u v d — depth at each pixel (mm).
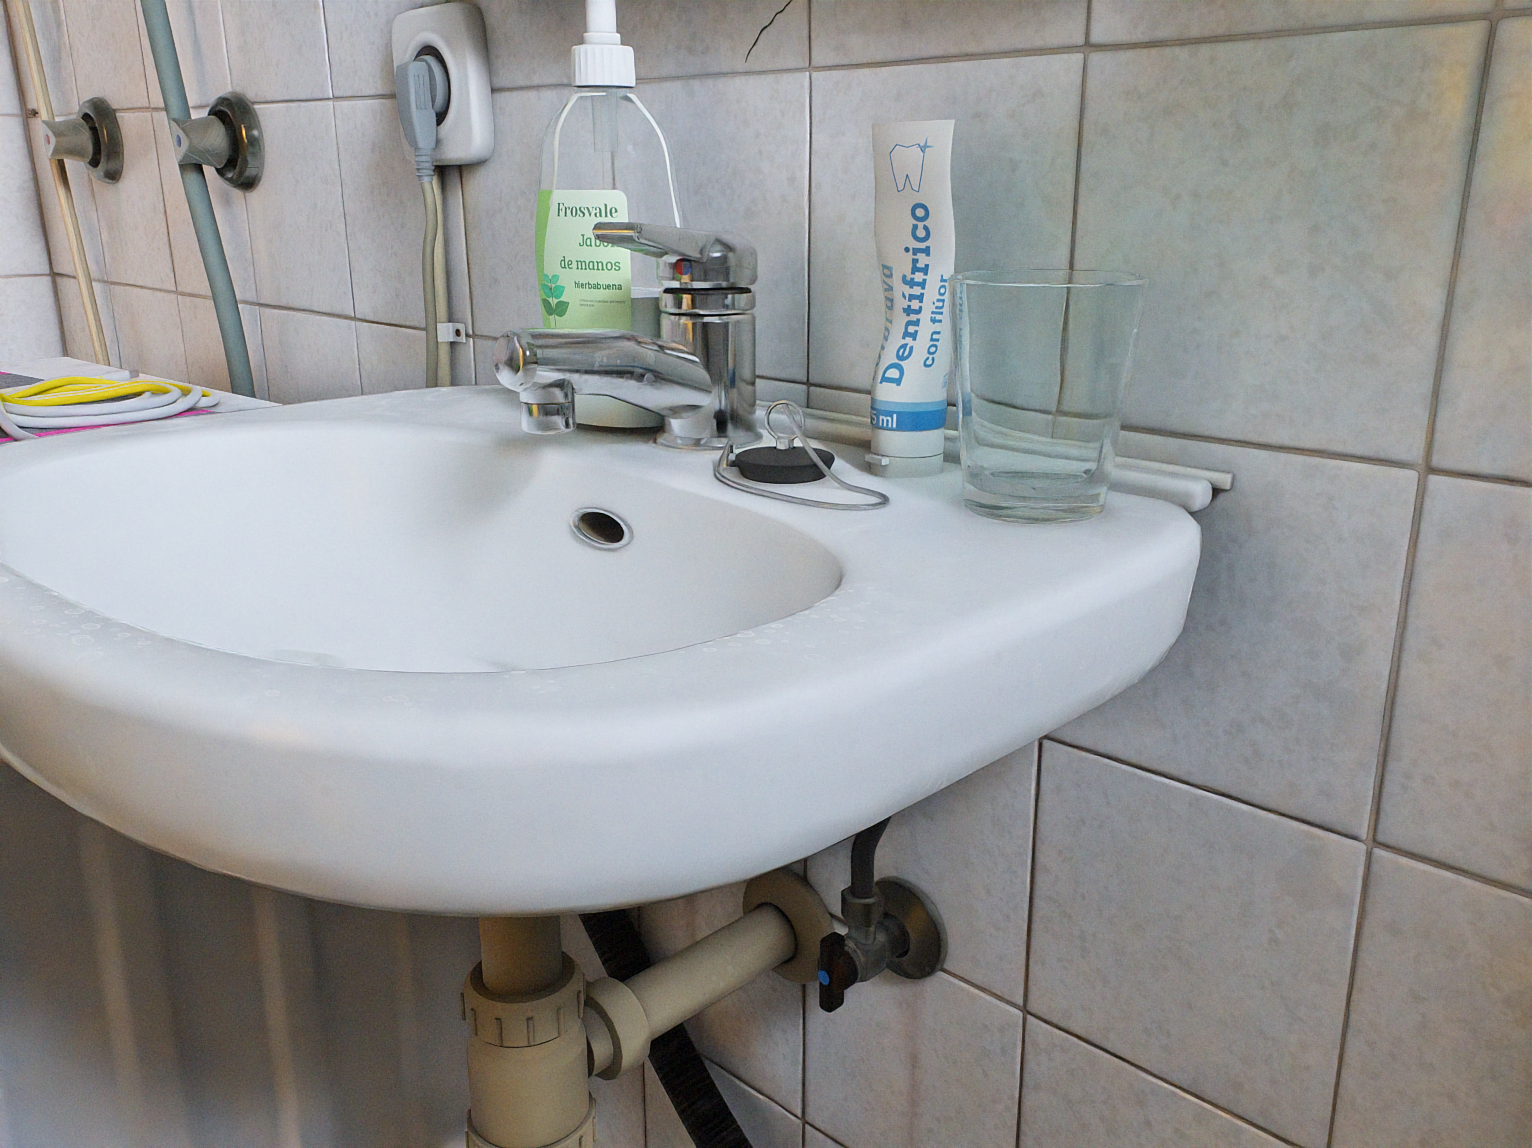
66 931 779
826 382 686
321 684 356
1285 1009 581
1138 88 537
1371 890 542
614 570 624
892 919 720
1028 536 495
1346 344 502
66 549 630
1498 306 465
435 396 804
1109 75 544
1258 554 543
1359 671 525
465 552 692
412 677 361
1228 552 552
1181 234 537
